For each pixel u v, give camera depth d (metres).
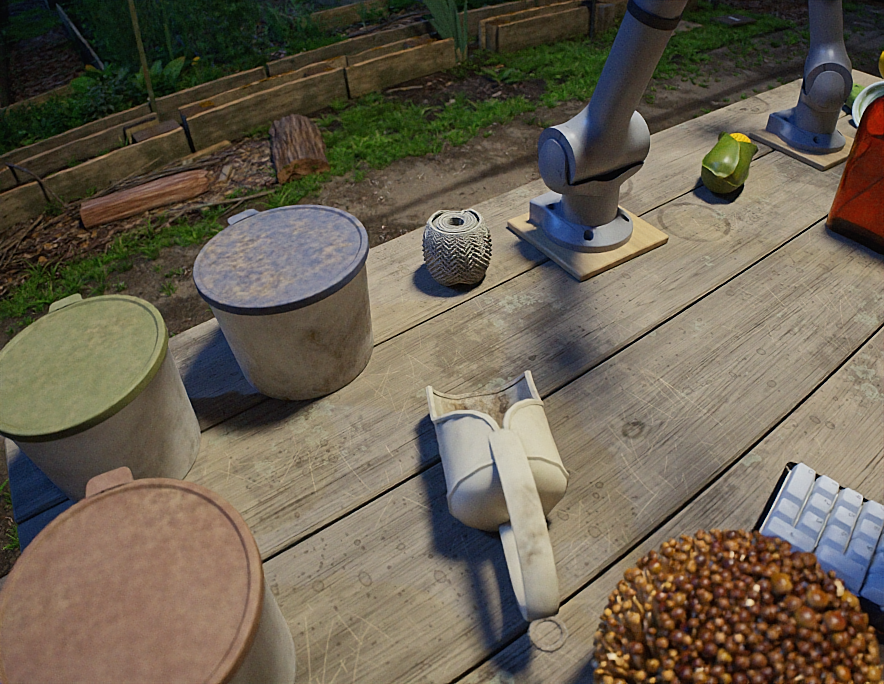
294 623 0.397
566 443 0.495
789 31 3.928
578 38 3.867
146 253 2.240
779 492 0.423
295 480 0.487
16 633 0.277
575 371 0.554
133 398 0.410
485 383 0.552
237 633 0.276
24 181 2.679
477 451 0.402
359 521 0.455
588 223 0.670
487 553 0.428
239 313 0.471
